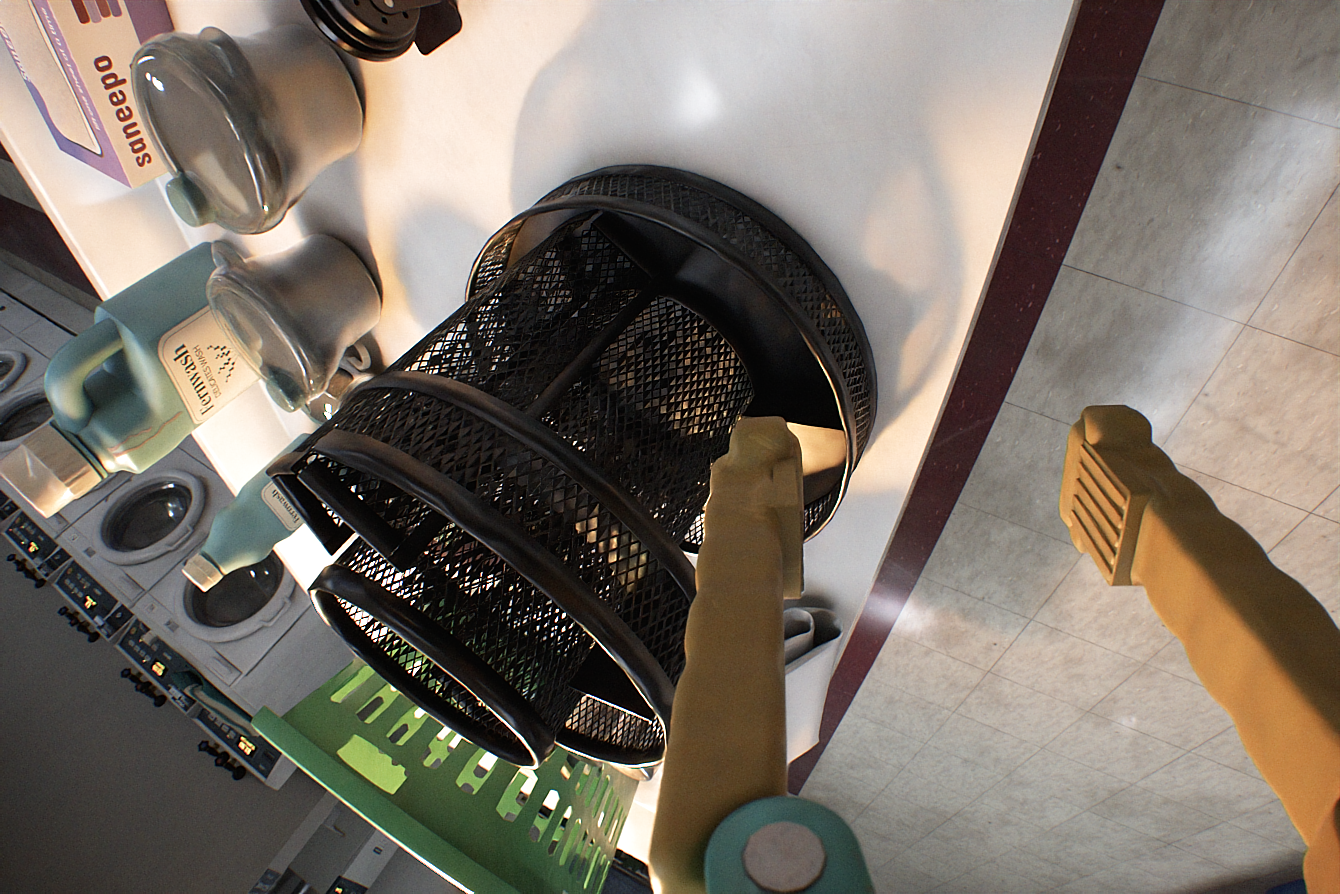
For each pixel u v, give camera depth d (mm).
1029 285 1049
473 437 199
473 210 366
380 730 679
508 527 184
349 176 398
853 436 288
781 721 94
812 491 368
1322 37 651
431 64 311
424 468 189
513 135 318
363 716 3031
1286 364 904
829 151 252
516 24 275
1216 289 895
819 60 230
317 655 2548
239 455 739
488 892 566
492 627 209
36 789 2658
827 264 286
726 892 65
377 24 241
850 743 2480
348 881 4727
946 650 1803
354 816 4943
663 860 73
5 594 3379
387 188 388
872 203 257
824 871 66
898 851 3090
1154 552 129
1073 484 165
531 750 217
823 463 350
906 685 2018
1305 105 701
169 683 2738
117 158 390
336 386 500
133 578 2464
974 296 261
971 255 251
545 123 305
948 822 2582
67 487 457
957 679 1870
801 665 417
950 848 2768
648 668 199
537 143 315
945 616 1708
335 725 680
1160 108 789
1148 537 133
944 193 240
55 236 3293
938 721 2075
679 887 73
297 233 470
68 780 2700
